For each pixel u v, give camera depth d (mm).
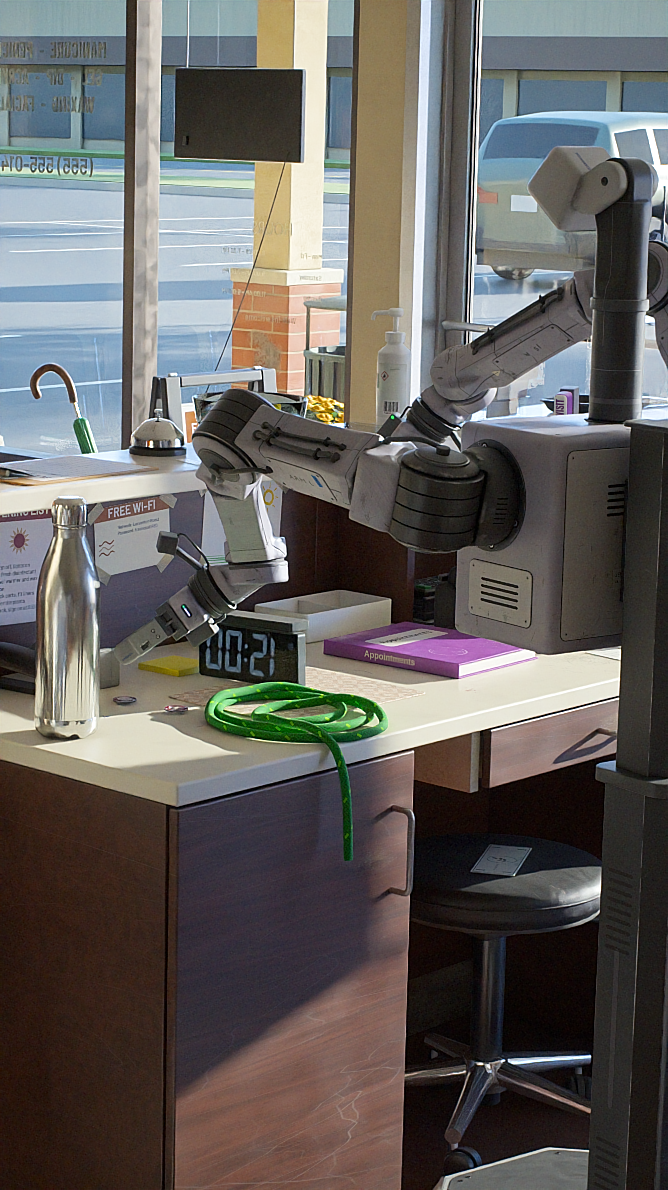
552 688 3692
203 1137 3239
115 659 3625
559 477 2880
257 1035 3289
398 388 4196
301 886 3313
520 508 2923
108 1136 3275
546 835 4503
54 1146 3346
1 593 3666
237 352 9666
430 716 3503
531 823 4522
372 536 4136
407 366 4198
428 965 4515
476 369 3490
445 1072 4052
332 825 3342
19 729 3373
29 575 3701
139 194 7563
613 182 2954
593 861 4024
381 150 6891
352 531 4163
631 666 2903
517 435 2920
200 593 3381
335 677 3717
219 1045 3238
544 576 2903
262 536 3284
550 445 2876
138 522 3847
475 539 2934
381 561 4130
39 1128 3361
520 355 3464
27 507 3446
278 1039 3320
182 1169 3218
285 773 3260
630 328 2989
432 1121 4123
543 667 3831
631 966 2925
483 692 3656
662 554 2853
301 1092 3368
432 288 6922
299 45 9401
